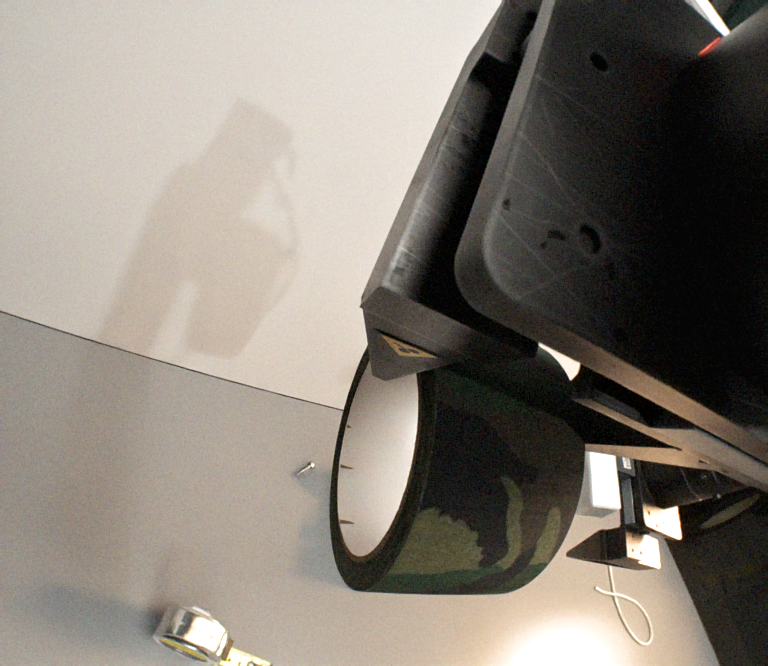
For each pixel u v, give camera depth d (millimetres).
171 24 279
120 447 418
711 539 2622
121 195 370
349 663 378
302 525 472
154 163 356
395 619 440
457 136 62
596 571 657
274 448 529
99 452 400
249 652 342
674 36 52
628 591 657
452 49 325
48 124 308
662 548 808
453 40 320
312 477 528
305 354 550
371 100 349
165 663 298
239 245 430
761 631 2106
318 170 388
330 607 415
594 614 581
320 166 386
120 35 275
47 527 320
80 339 476
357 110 354
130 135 334
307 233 433
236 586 383
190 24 282
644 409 58
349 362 571
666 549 813
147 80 305
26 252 388
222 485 455
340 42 311
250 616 368
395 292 56
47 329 456
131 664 282
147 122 329
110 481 387
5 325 424
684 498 275
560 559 637
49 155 327
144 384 488
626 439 109
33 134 310
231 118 342
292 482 507
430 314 59
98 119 317
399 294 56
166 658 301
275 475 502
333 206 416
